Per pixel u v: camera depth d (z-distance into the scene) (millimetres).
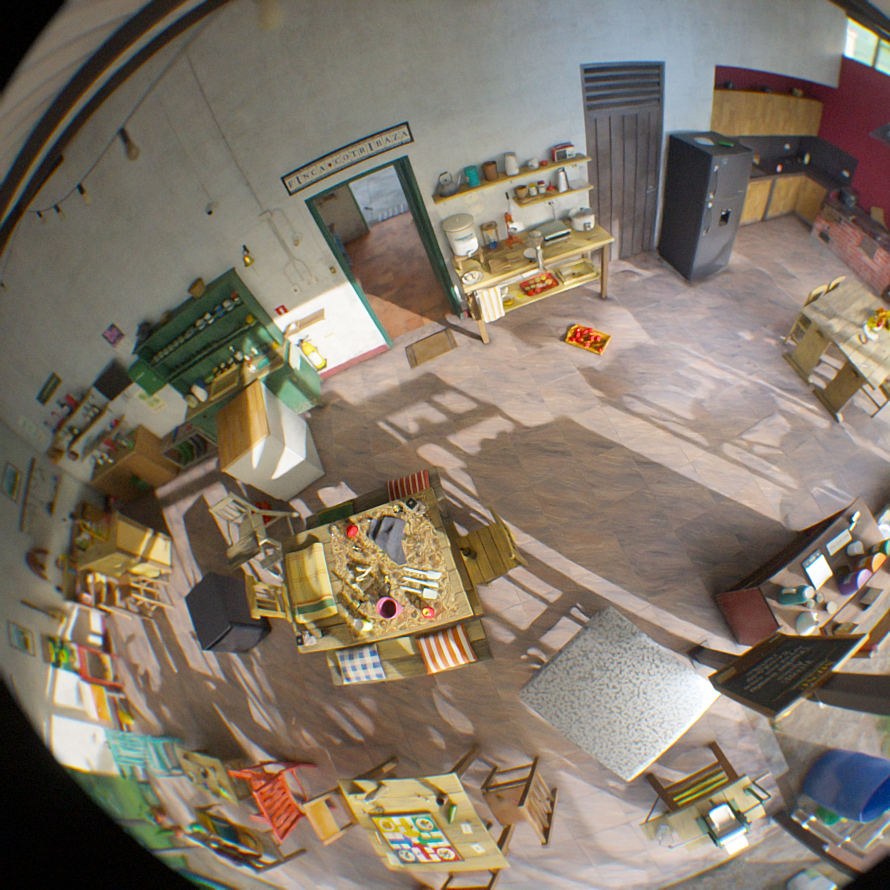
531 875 956
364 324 3854
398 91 2190
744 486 2758
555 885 843
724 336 3678
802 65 2630
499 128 2760
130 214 1672
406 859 787
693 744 1624
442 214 3247
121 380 2523
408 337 4339
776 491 2662
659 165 3612
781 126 3690
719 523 2630
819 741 1242
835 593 1411
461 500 3103
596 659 1620
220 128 1710
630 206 3991
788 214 4964
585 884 818
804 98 3358
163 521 3264
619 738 1321
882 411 2784
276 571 2848
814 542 1630
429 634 2093
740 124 3562
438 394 3786
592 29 2166
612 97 2821
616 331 3922
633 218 4171
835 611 1315
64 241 1261
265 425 2717
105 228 1559
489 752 1830
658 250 4644
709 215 3375
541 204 3553
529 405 3554
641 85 2772
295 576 2047
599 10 2012
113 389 2511
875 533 1517
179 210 1975
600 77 2634
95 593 1892
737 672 1262
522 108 2667
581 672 1588
